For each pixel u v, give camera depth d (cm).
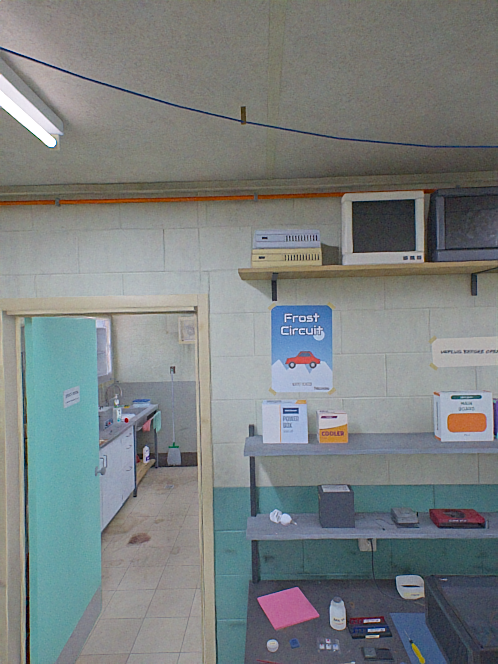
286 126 140.5
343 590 185.0
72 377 251.9
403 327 191.8
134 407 571.1
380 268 164.9
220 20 92.3
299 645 153.8
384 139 152.6
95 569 283.7
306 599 178.2
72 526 248.7
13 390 203.4
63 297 193.1
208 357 192.2
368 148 159.8
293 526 180.3
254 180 189.4
